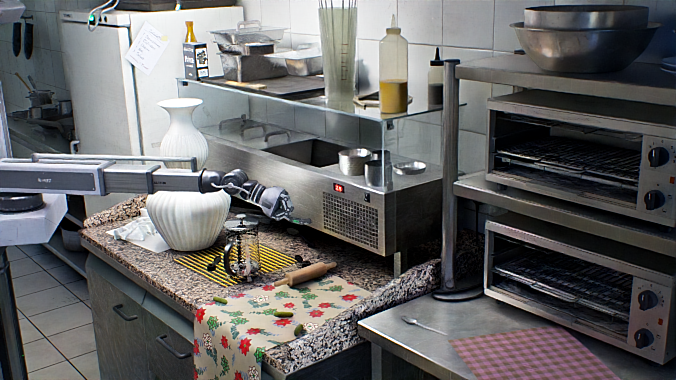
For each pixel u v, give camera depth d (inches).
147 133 116.59
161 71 115.90
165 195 98.75
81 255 169.20
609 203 64.65
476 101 89.17
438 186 88.26
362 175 90.32
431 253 98.45
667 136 59.22
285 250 101.02
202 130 116.67
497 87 86.30
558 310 72.50
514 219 75.86
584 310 72.10
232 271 89.45
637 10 63.71
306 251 100.45
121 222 114.18
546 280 73.67
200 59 110.93
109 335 111.21
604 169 69.05
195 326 84.77
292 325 79.87
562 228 72.95
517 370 65.24
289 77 112.17
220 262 97.44
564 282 73.30
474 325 73.67
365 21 101.47
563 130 78.28
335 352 76.04
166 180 92.49
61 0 187.02
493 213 90.69
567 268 78.50
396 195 84.15
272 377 74.70
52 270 182.01
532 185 69.56
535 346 69.11
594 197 65.93
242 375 77.65
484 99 88.16
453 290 80.95
